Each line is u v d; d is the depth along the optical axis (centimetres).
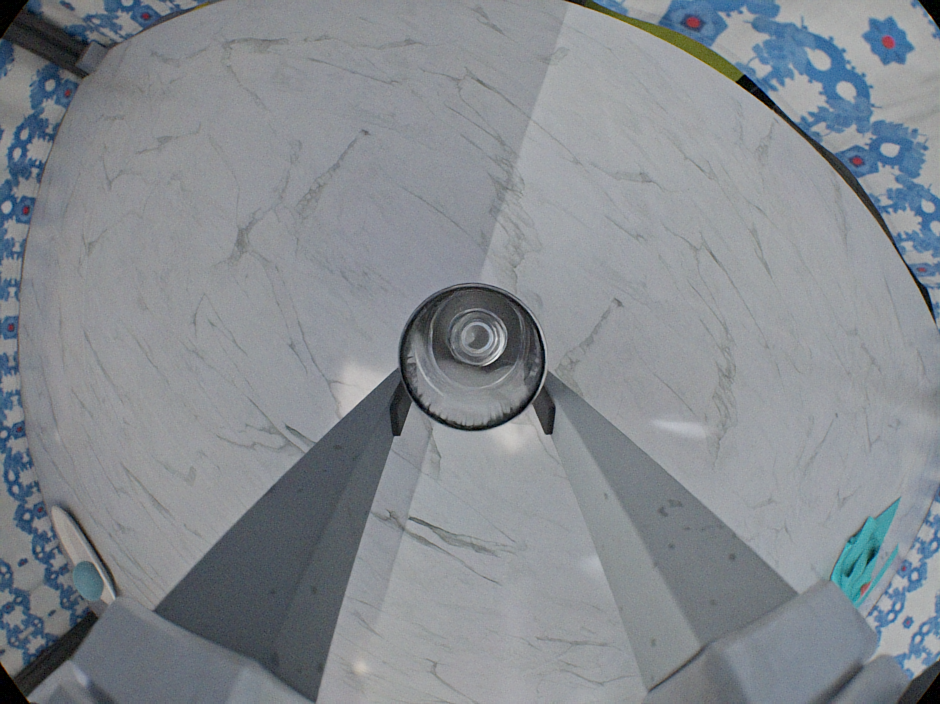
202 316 16.1
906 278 13.7
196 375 16.6
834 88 7.9
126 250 15.8
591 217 15.0
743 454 16.2
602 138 14.5
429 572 17.5
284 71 14.2
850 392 15.4
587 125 14.4
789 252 14.6
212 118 14.6
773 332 15.3
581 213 15.0
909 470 16.1
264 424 16.7
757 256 14.8
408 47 14.0
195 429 17.0
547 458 16.4
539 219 15.1
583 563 17.2
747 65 12.2
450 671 18.8
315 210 15.3
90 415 17.7
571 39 13.7
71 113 13.7
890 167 8.9
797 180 13.9
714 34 11.6
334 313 15.9
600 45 13.6
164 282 16.0
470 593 17.6
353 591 17.9
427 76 14.3
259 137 14.8
